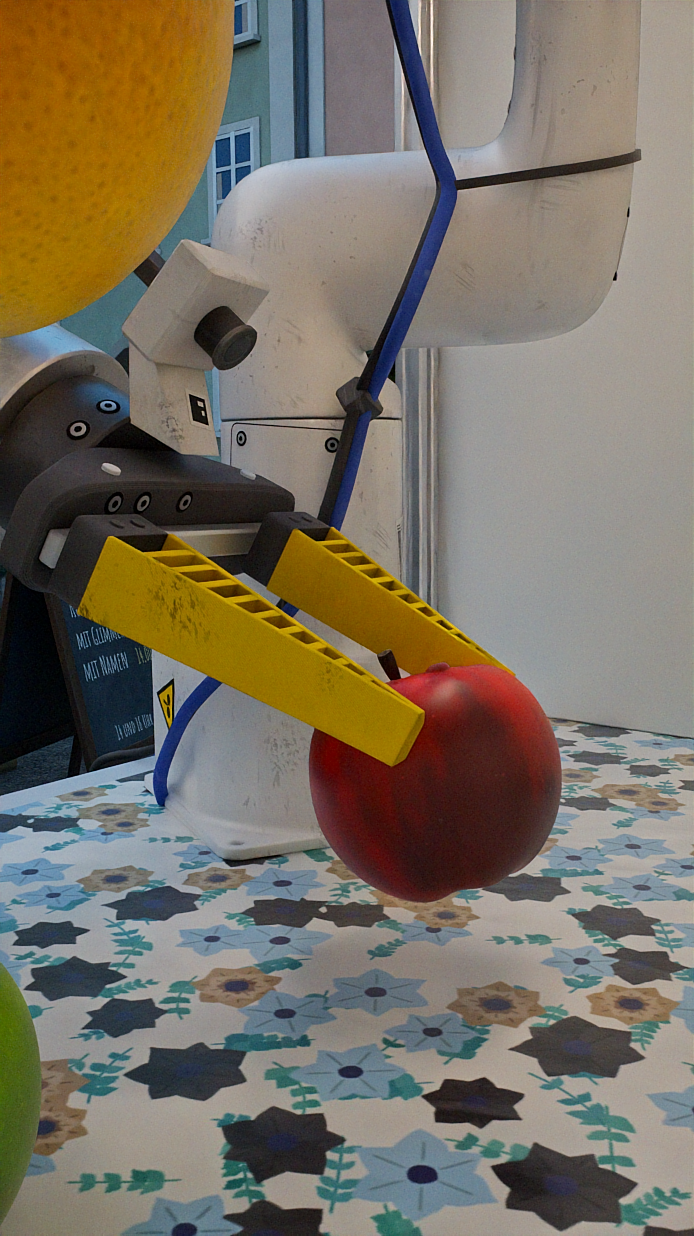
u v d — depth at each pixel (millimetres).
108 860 477
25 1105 222
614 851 481
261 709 488
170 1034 333
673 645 668
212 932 404
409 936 399
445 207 453
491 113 704
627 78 448
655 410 660
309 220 480
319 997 355
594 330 677
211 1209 255
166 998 355
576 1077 308
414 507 746
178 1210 255
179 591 321
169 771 550
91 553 324
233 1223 251
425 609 406
